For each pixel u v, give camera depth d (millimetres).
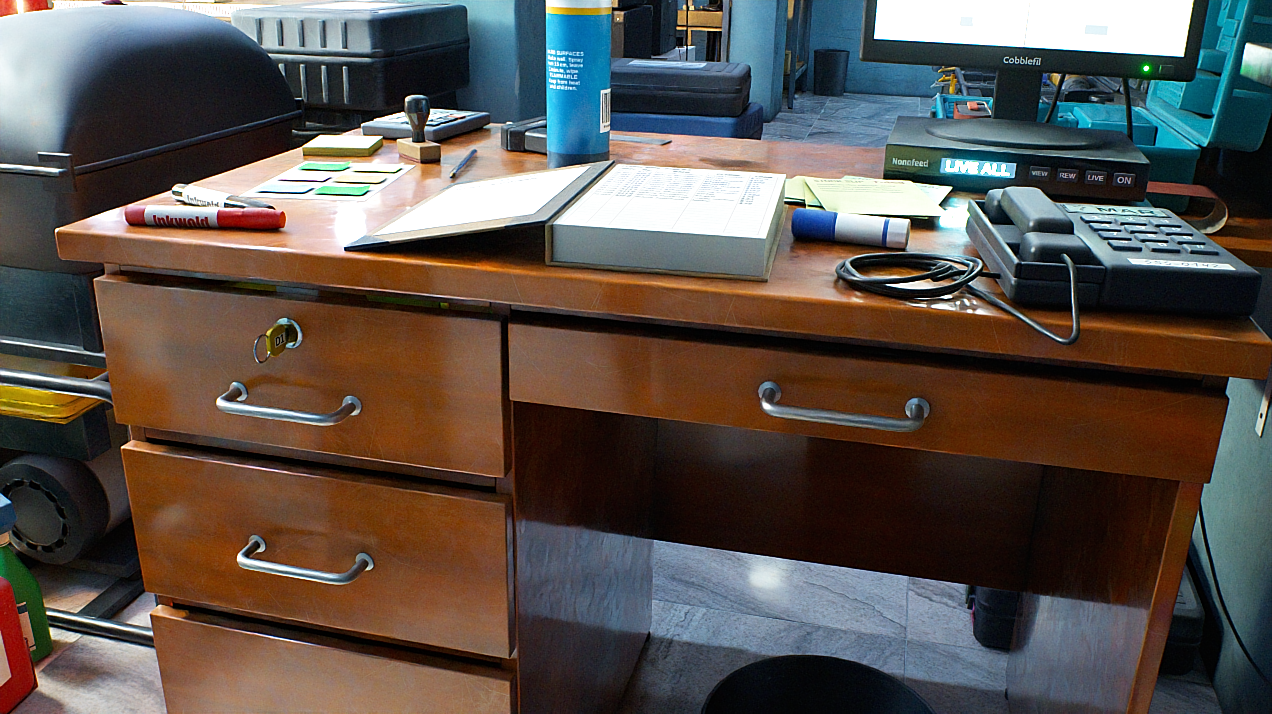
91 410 1609
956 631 1671
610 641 1378
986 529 1467
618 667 1444
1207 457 764
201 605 1075
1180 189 1411
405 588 981
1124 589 921
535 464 987
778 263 856
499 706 1002
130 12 1539
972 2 1149
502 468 911
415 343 890
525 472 961
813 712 1168
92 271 1453
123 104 1428
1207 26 1691
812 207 1004
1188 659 1555
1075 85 2398
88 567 1696
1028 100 1194
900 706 1113
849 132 6089
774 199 921
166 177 1543
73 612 1624
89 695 1481
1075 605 1118
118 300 949
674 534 1588
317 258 859
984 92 2311
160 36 1510
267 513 990
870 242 904
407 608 988
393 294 900
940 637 1656
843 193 1045
